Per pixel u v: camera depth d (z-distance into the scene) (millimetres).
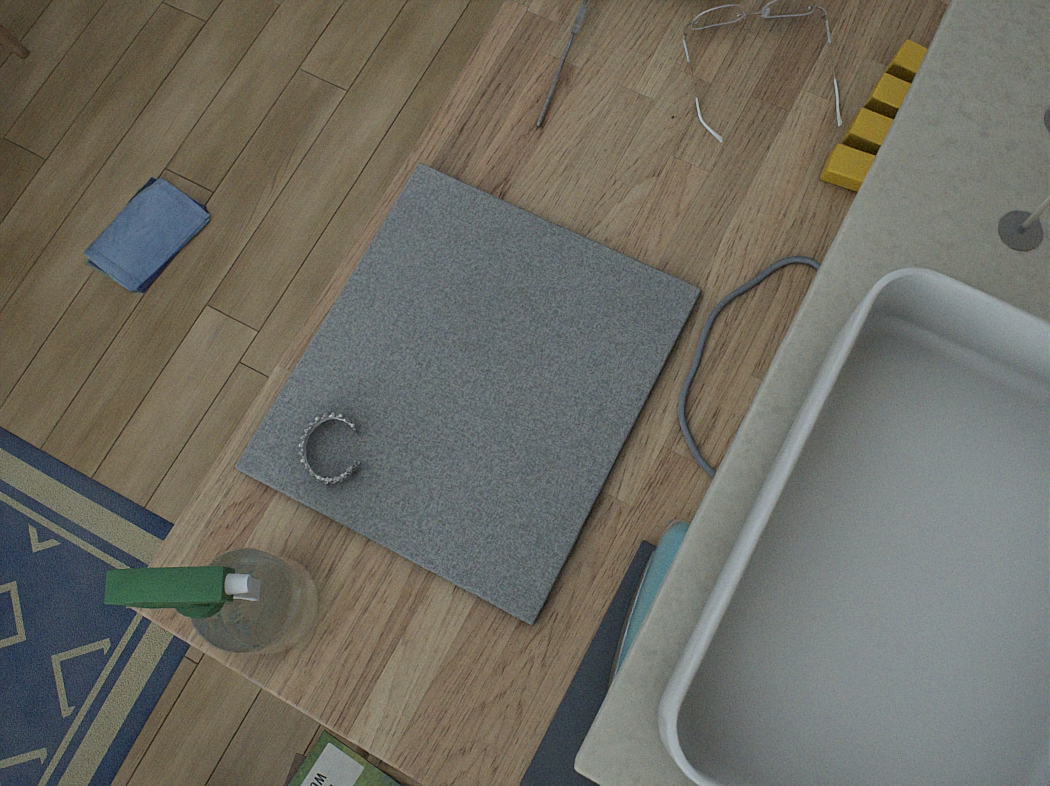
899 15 986
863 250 407
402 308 913
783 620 364
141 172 2012
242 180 1993
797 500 376
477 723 818
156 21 2116
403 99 2025
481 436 874
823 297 402
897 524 372
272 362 1878
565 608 840
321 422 880
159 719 1703
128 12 2128
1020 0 437
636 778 355
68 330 1921
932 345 390
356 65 2054
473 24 2066
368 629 845
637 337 892
